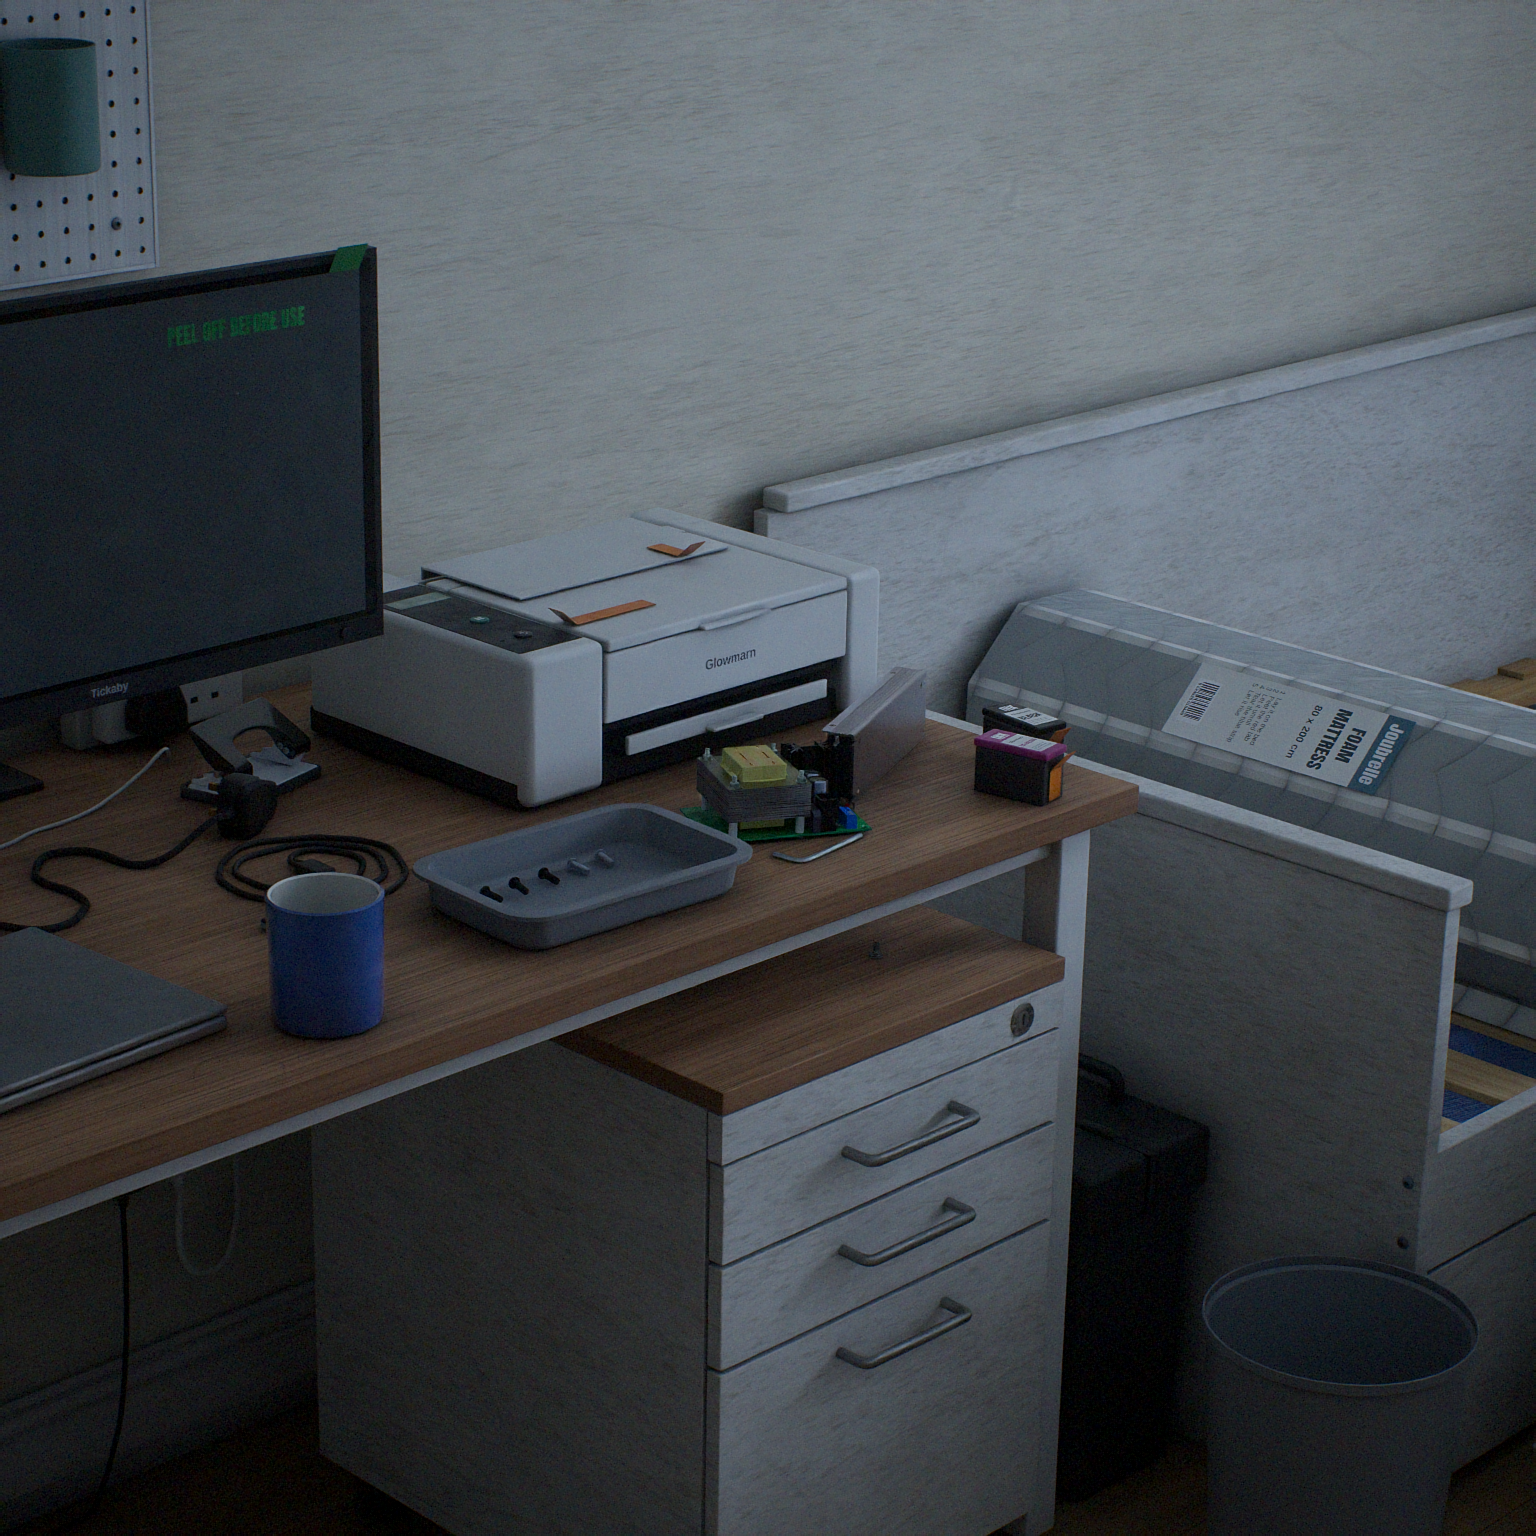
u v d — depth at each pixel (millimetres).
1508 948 3387
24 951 2519
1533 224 4515
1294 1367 3178
